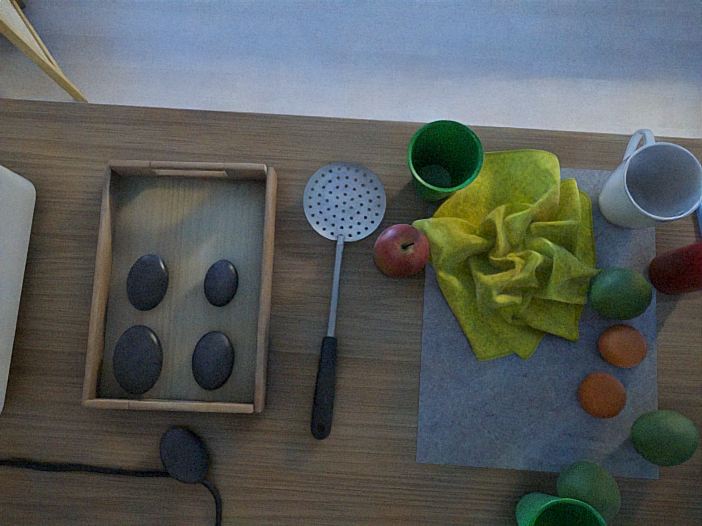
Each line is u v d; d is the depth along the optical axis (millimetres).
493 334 685
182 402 676
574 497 619
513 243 703
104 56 1728
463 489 672
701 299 703
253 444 682
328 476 676
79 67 1723
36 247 721
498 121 1686
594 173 728
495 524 666
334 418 686
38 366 698
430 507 669
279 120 743
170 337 694
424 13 1740
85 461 681
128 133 742
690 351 694
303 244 718
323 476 676
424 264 667
